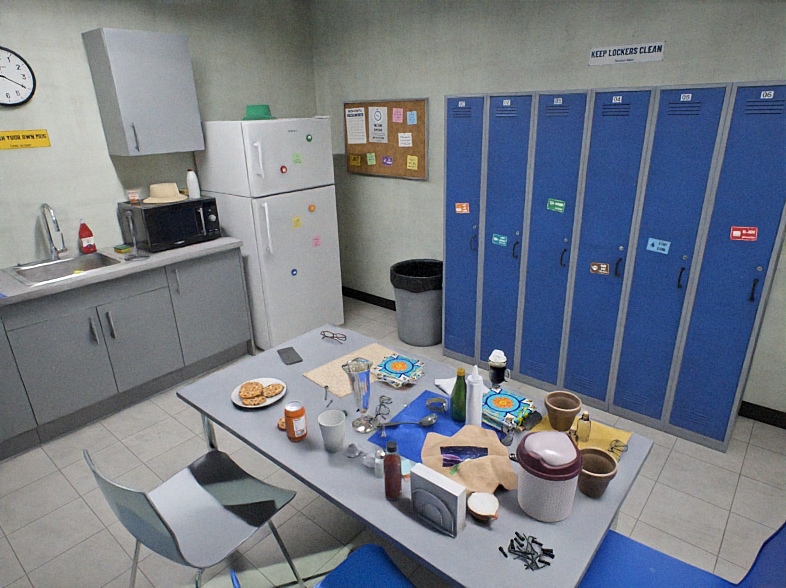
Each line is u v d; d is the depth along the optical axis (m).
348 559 1.465
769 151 2.088
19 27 2.723
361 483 1.395
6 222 2.863
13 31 2.708
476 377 1.539
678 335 2.538
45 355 2.646
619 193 2.524
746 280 2.276
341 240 4.682
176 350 3.222
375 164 4.108
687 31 2.513
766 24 2.313
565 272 2.837
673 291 2.493
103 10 3.006
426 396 1.804
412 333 3.770
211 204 3.324
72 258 3.056
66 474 2.549
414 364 1.957
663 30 2.577
